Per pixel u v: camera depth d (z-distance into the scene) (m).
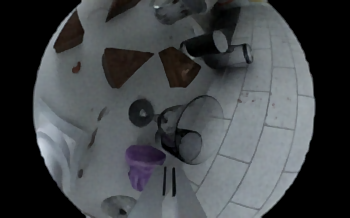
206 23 0.723
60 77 0.208
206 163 0.342
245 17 0.568
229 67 0.473
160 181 0.088
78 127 0.248
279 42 0.331
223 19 0.719
